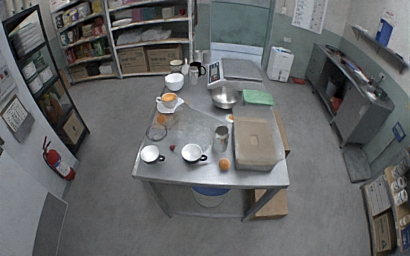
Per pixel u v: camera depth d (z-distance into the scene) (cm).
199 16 222.9
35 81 92.6
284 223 123.9
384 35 81.0
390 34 73.8
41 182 99.4
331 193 136.3
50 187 111.1
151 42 221.5
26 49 70.1
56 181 121.2
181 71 112.9
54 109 129.5
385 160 117.7
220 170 72.3
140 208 135.7
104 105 227.5
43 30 78.1
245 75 101.0
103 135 189.6
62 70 243.6
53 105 125.7
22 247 50.3
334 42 204.8
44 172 105.0
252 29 342.2
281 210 117.4
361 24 126.3
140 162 74.5
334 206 126.1
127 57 244.5
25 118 78.5
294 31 215.4
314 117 211.4
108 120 206.3
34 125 92.7
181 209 136.9
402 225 48.2
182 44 265.8
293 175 154.8
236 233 122.1
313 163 162.5
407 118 78.2
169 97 92.5
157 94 238.5
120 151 174.8
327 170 155.1
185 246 115.5
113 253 105.0
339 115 175.2
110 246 108.9
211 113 94.7
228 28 349.7
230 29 351.2
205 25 235.2
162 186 150.6
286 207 119.1
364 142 159.0
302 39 222.8
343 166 156.2
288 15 195.5
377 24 91.6
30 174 86.3
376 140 139.8
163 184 151.9
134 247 111.6
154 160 69.0
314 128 197.2
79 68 256.0
